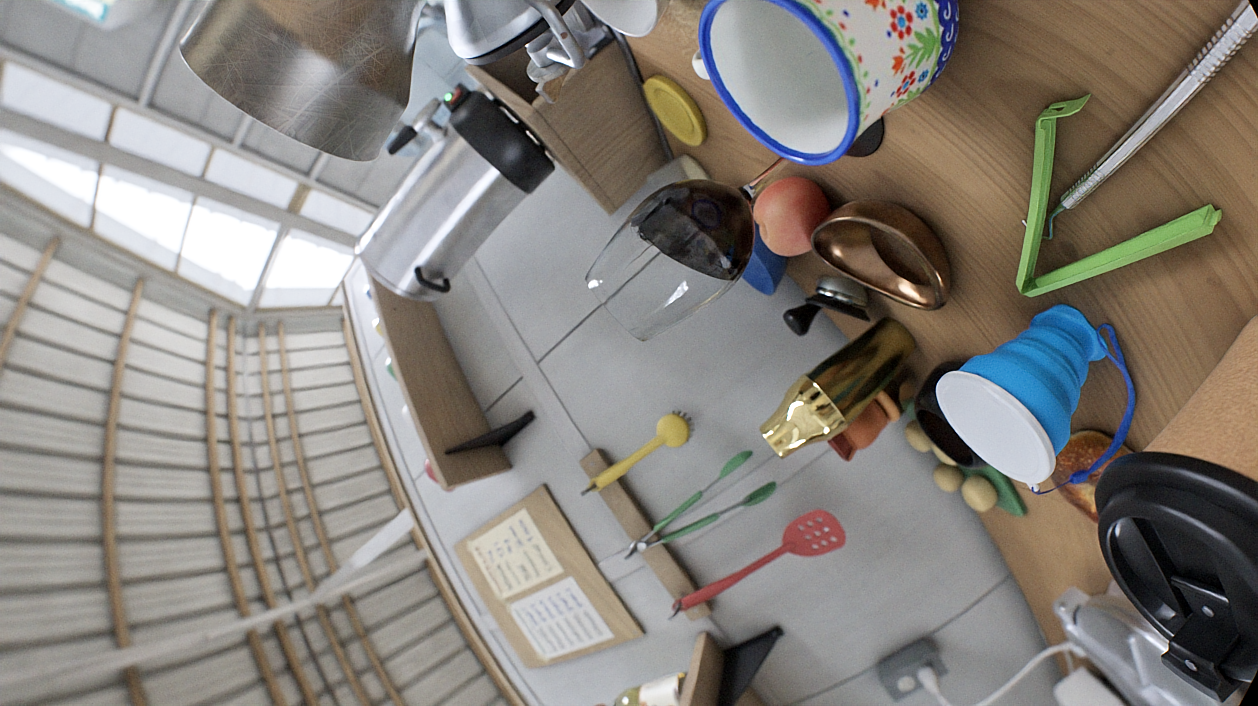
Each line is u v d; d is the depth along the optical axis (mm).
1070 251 87
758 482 524
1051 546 182
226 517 1355
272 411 2181
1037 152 72
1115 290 69
